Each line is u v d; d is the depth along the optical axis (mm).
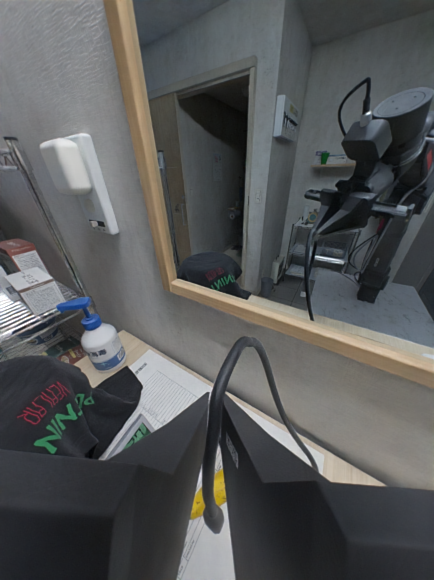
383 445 252
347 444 289
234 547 50
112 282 476
